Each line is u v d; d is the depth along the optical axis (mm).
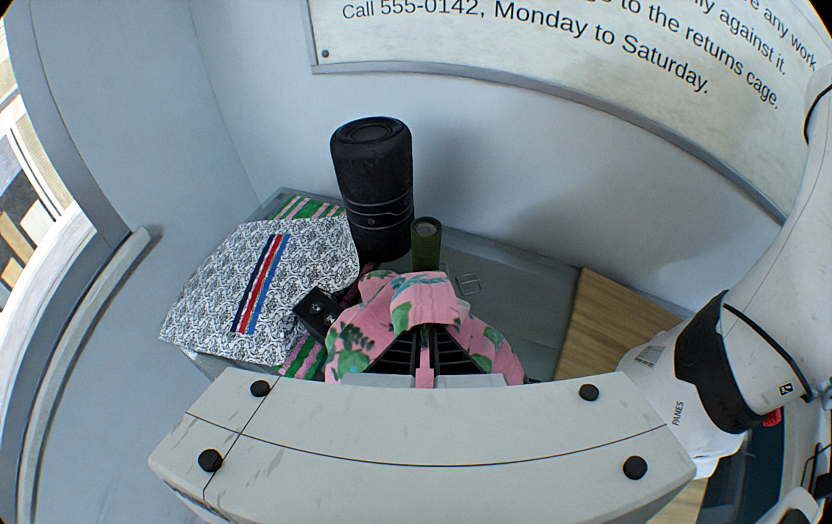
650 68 128
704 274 233
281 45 253
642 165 203
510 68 197
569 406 57
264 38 248
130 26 132
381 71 253
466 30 184
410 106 277
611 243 292
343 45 233
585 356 242
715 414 88
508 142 265
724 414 80
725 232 179
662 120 155
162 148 304
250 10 212
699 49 83
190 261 436
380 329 201
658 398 150
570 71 173
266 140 407
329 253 348
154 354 374
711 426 92
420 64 225
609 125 196
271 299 307
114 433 253
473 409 61
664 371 153
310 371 254
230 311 296
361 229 287
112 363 274
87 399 206
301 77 288
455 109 260
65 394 158
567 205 288
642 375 181
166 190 342
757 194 117
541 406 59
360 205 259
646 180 211
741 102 82
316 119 338
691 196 187
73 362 188
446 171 329
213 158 417
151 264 348
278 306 300
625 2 97
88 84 123
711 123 121
